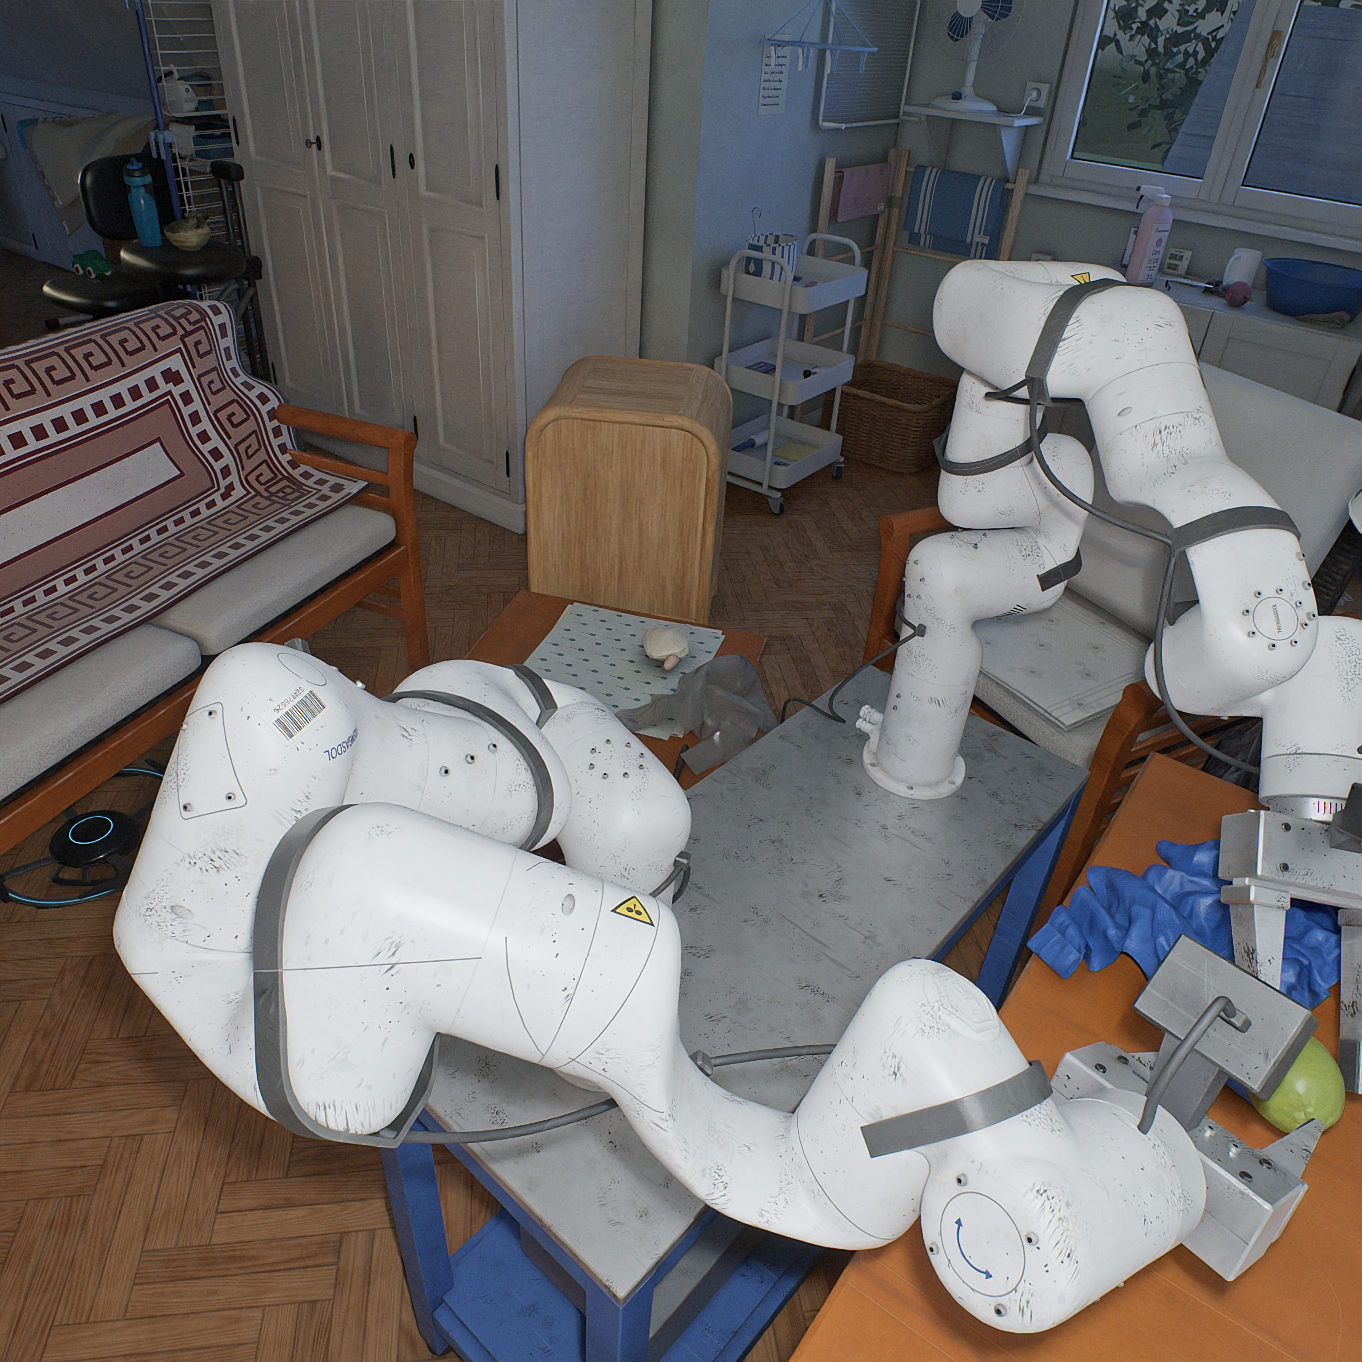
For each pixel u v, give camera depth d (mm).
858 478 3625
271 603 1904
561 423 2238
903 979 462
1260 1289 657
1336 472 1634
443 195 2712
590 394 2286
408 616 2381
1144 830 1033
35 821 1535
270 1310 1270
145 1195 1379
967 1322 632
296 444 2311
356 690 555
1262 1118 764
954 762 1211
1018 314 756
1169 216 2971
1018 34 3304
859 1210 458
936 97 3545
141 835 1947
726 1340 1145
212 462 2106
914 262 3852
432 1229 1076
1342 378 2801
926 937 1013
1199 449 715
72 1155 1417
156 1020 1611
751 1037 903
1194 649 675
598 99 2680
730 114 2868
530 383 2890
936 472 3720
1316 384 2853
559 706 770
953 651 1087
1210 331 2952
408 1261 1116
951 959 1824
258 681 469
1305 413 1680
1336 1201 711
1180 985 488
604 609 2134
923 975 465
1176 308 757
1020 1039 812
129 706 1648
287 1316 1266
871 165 3520
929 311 3900
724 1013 923
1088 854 1732
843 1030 915
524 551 3007
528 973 407
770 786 1191
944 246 3724
